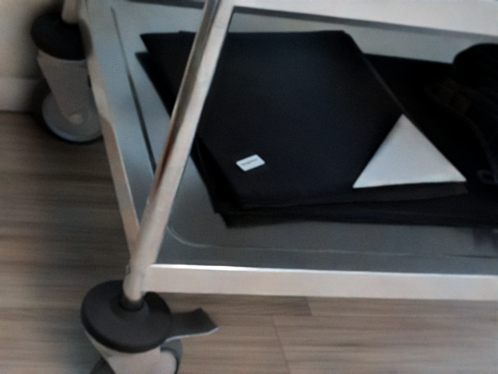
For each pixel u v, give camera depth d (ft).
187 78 3.625
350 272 4.291
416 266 4.404
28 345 4.771
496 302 5.704
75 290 5.060
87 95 5.499
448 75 5.450
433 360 5.304
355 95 5.071
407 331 5.399
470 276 4.448
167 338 4.394
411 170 4.713
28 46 5.646
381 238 4.508
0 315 4.848
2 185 5.415
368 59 5.356
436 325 5.478
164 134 4.629
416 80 5.355
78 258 5.203
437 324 5.484
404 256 4.428
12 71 5.715
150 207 3.916
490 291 4.524
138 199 4.280
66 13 5.289
